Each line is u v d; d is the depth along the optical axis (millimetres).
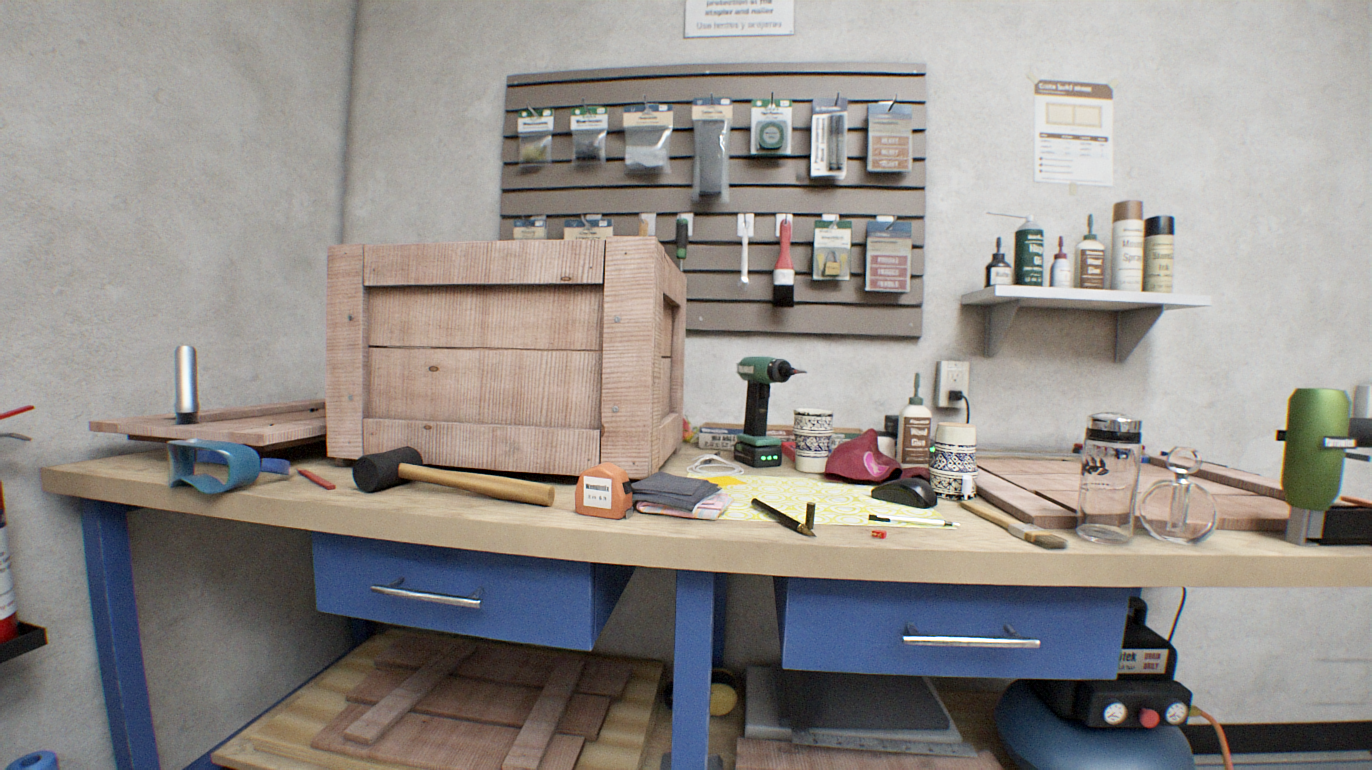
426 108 1475
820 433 999
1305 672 1264
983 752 1035
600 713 1182
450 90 1463
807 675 1325
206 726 1091
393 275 866
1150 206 1256
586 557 647
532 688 1263
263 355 1271
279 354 1322
